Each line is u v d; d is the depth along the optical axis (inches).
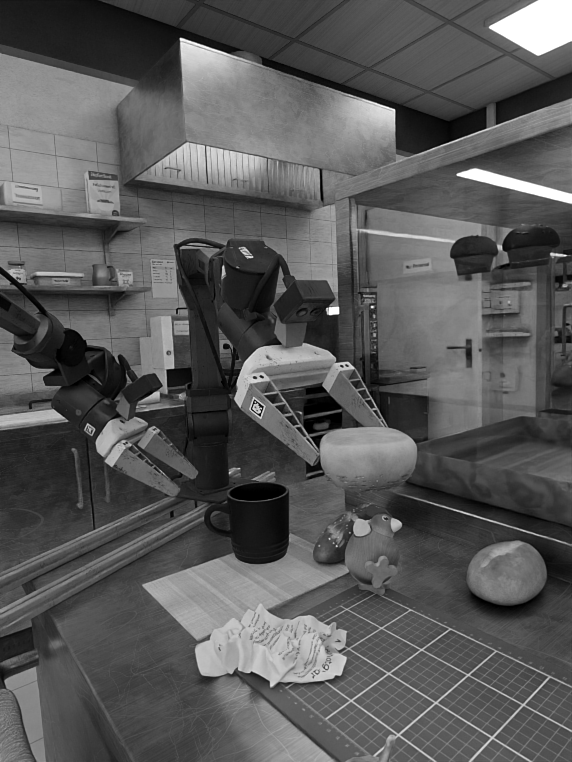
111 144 104.77
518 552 23.34
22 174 95.00
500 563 22.66
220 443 37.04
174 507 36.52
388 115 110.86
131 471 26.21
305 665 18.89
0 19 91.74
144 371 106.35
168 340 98.43
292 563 27.33
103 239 104.36
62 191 99.35
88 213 97.12
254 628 19.32
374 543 23.29
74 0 98.97
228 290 20.48
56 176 98.54
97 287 94.42
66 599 24.74
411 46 123.47
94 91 102.17
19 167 94.64
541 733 15.48
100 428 27.45
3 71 92.49
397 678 18.13
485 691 17.32
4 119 93.02
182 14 107.26
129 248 107.93
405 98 151.98
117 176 98.24
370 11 108.94
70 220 94.28
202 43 115.64
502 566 22.51
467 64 133.32
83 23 100.19
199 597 24.24
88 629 22.13
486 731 15.64
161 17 107.99
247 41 118.36
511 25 113.45
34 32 95.13
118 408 28.04
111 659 20.03
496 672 18.23
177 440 88.82
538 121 23.34
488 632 20.75
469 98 153.83
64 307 100.78
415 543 29.36
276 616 22.53
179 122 84.00
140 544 28.94
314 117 98.56
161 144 90.00
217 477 37.01
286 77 94.07
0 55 92.07
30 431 73.82
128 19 105.39
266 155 92.39
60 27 97.75
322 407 126.00
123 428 27.53
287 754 15.23
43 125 96.95
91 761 20.18
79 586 25.35
